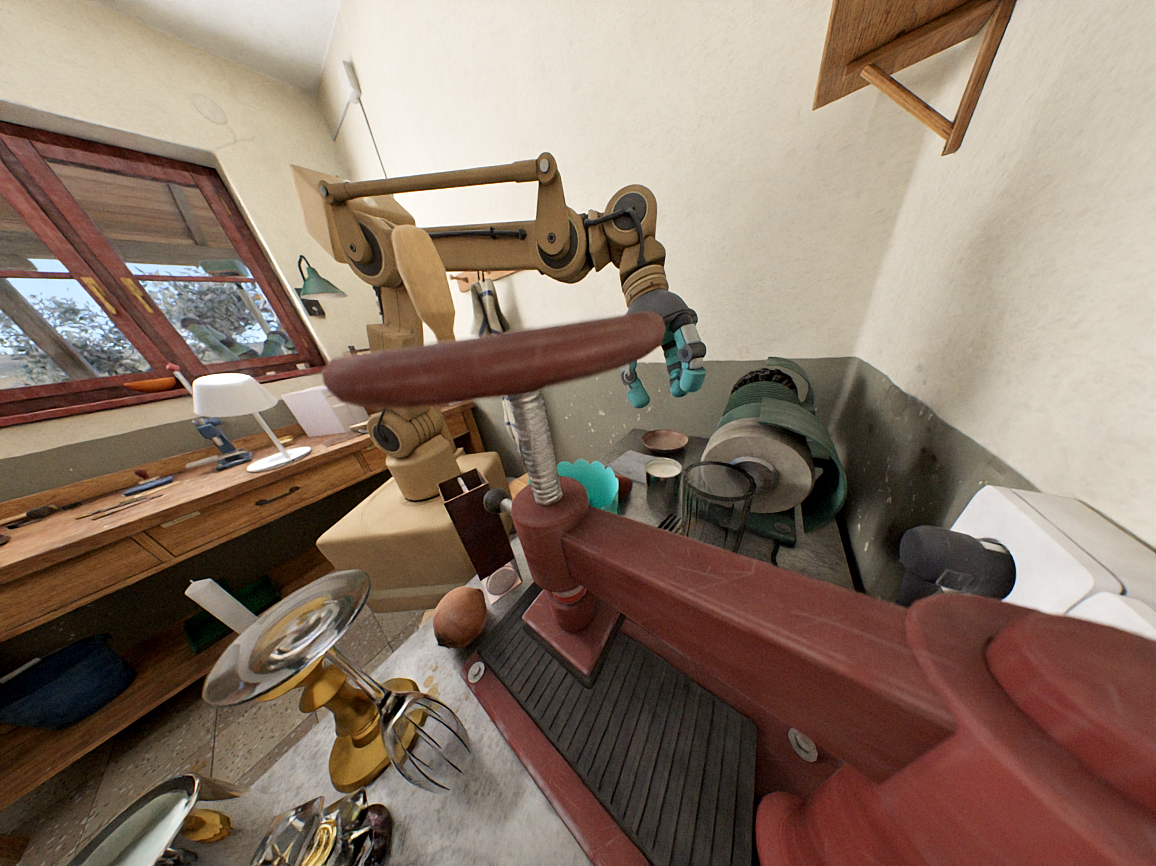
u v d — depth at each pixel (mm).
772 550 409
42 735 821
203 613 1111
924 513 270
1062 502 146
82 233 942
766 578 101
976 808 60
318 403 1243
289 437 1308
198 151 1054
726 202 558
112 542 730
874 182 439
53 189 894
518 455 1578
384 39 896
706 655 109
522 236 338
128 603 1071
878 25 299
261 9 928
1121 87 165
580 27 579
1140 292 140
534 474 147
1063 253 181
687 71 512
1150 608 99
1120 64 168
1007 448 196
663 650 300
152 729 945
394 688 307
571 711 253
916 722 67
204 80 1029
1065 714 54
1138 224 145
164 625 1150
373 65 974
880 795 83
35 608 678
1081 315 164
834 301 526
